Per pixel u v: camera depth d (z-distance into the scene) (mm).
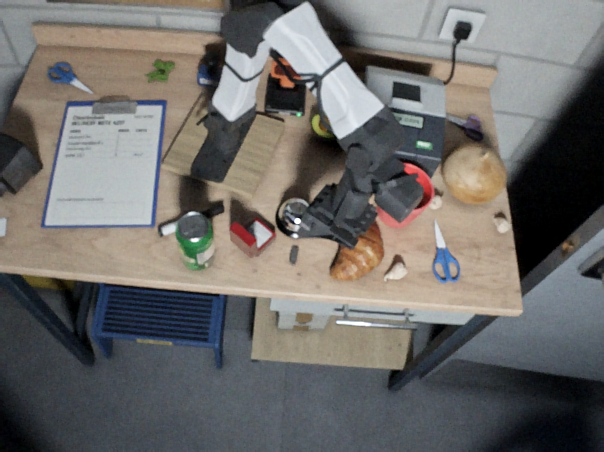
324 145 1163
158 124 1139
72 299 1868
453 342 1319
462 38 1143
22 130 1104
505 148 1538
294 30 697
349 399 1817
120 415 1710
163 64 1212
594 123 1407
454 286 1044
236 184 1078
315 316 1580
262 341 1665
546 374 1623
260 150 1121
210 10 1133
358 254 1001
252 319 1910
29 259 975
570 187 1691
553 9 1090
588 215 1837
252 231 1029
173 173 1093
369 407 1811
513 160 1586
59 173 1060
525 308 1214
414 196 777
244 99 928
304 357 1656
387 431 1780
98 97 1163
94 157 1085
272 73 1067
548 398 1874
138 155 1098
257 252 1006
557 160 1569
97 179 1063
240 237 960
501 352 1501
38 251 985
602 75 1247
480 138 1214
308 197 1100
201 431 1718
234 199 1080
